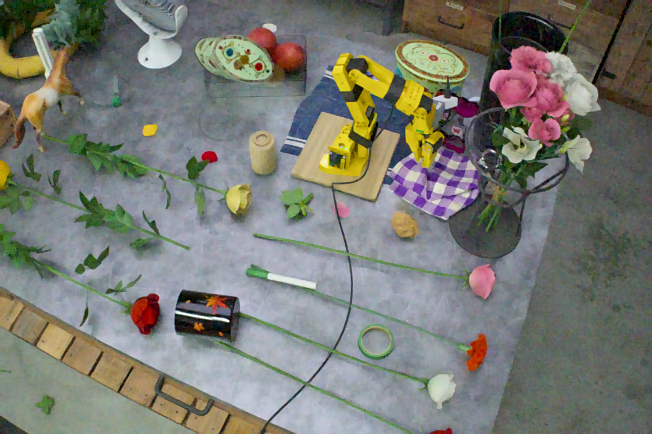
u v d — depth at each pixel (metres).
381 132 1.199
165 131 1.324
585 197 2.372
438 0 2.604
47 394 1.885
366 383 1.035
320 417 1.001
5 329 1.867
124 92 1.388
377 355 1.049
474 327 1.094
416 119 1.100
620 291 2.145
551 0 2.358
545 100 0.863
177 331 1.024
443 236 1.197
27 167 1.266
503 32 1.149
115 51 1.466
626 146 2.531
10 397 1.869
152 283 1.126
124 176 1.257
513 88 0.860
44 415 1.845
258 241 1.181
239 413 1.140
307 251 1.172
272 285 1.131
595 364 1.990
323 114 1.343
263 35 1.346
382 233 1.197
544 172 1.290
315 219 1.211
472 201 1.225
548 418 1.888
